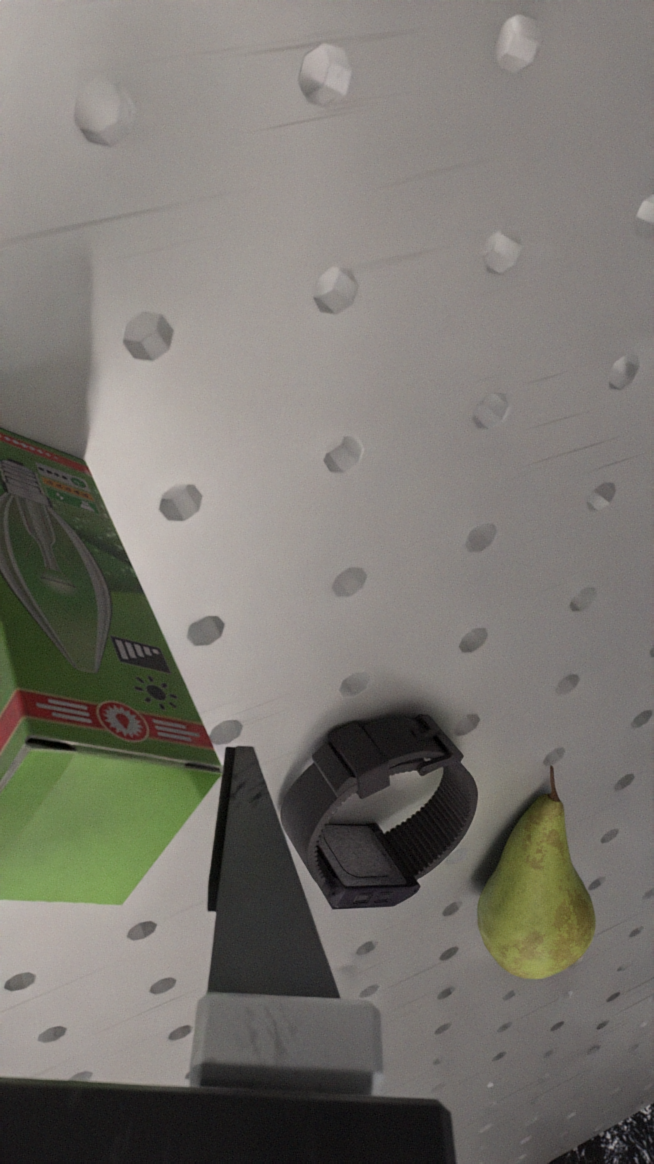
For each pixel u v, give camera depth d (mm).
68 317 212
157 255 211
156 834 162
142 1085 105
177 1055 455
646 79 236
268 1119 102
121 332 219
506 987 585
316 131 209
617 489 331
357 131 213
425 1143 101
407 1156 100
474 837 445
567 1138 907
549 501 319
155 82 189
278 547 281
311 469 268
